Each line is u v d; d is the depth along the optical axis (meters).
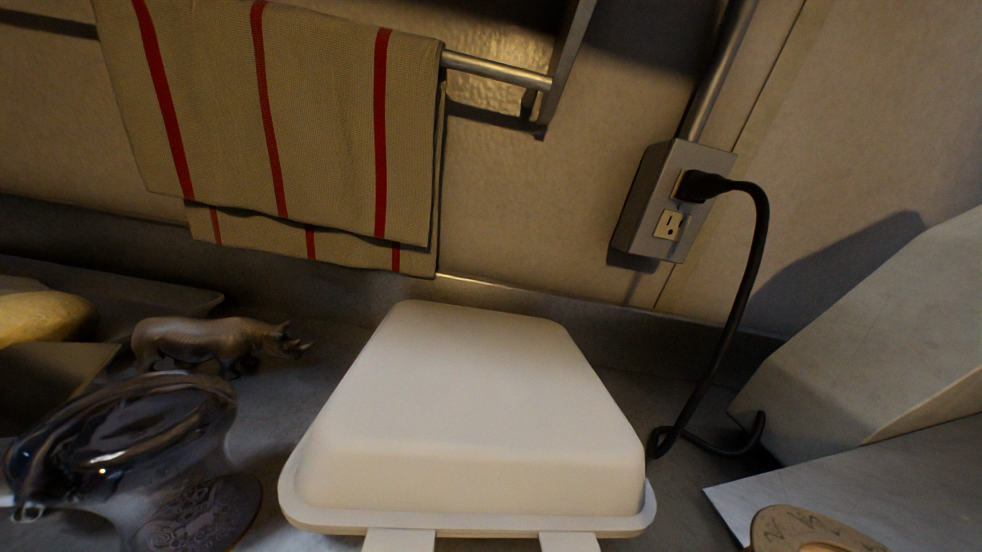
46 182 0.295
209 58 0.200
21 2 0.226
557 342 0.259
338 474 0.124
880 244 0.338
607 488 0.147
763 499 0.197
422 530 0.127
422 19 0.241
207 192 0.243
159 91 0.211
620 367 0.390
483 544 0.162
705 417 0.326
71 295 0.233
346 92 0.214
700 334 0.366
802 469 0.202
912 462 0.179
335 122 0.226
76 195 0.302
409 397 0.156
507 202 0.313
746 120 0.277
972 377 0.170
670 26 0.244
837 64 0.256
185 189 0.246
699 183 0.233
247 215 0.277
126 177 0.295
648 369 0.392
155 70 0.205
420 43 0.202
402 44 0.201
